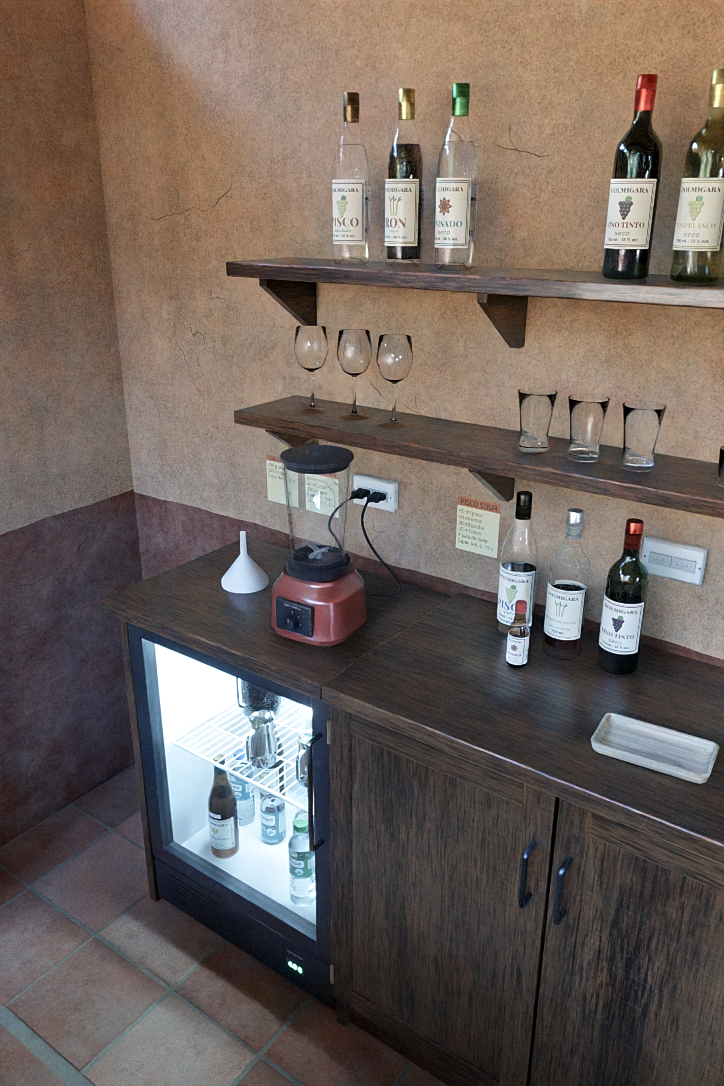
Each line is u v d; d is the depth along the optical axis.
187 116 2.033
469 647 1.727
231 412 2.240
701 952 1.295
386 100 1.721
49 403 2.281
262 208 1.983
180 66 2.001
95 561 2.521
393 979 1.752
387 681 1.603
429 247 1.761
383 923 1.718
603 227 1.545
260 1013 1.967
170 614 1.861
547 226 1.605
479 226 1.684
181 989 2.026
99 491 2.478
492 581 1.915
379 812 1.627
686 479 1.453
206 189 2.065
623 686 1.589
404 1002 1.753
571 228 1.580
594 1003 1.451
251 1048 1.889
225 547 2.225
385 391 1.933
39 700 2.466
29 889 2.323
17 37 2.002
